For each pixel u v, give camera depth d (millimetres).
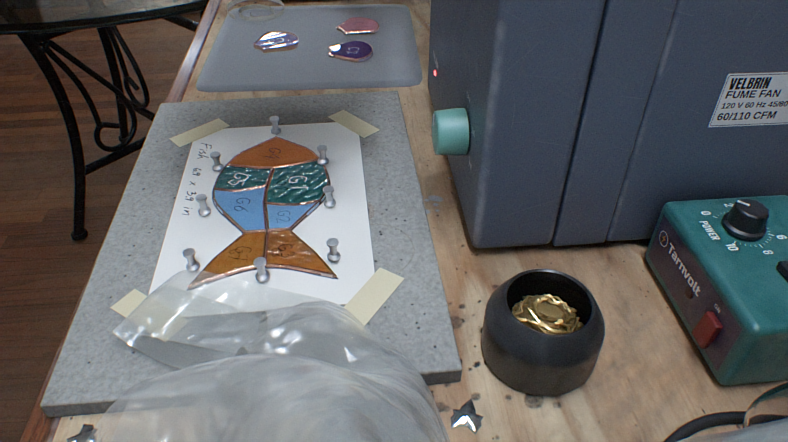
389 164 480
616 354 350
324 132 517
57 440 305
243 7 755
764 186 393
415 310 360
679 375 338
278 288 373
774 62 332
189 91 602
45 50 1394
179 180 462
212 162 481
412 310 360
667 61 325
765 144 370
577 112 342
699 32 315
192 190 451
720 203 374
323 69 638
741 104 348
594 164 367
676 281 365
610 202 389
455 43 421
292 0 806
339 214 430
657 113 347
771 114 354
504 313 319
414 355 334
